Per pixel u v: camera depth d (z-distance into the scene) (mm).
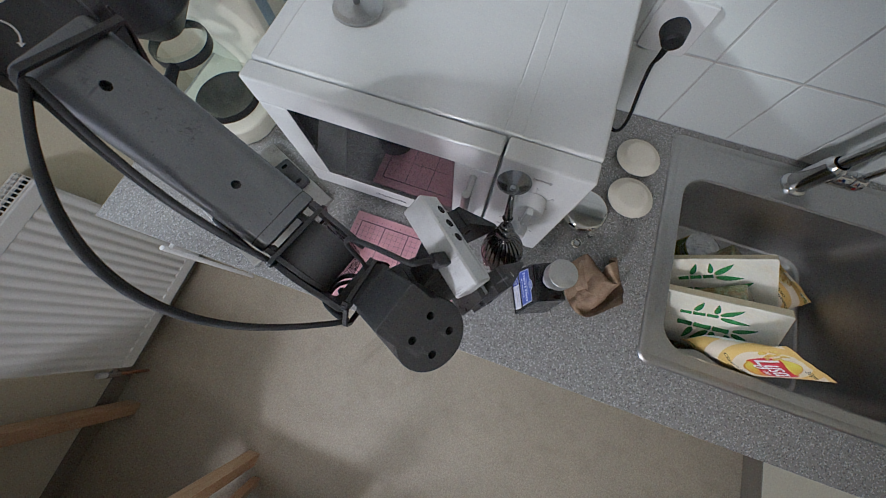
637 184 610
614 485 1265
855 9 416
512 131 351
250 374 1376
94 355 1107
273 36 388
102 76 194
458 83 369
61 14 192
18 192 816
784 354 468
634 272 582
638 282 577
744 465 1279
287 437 1307
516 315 559
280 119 442
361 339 1419
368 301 245
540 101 362
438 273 274
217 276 1498
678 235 783
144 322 1248
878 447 503
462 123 356
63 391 1137
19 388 1011
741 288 557
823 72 494
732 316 544
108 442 1299
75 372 1155
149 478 1264
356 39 387
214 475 1066
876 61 459
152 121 207
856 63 469
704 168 642
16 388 1004
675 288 585
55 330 972
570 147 345
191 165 218
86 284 1016
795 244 713
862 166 615
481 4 405
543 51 383
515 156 344
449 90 366
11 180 817
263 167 235
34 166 169
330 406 1341
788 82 523
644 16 506
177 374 1374
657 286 572
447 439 1308
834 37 450
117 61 196
